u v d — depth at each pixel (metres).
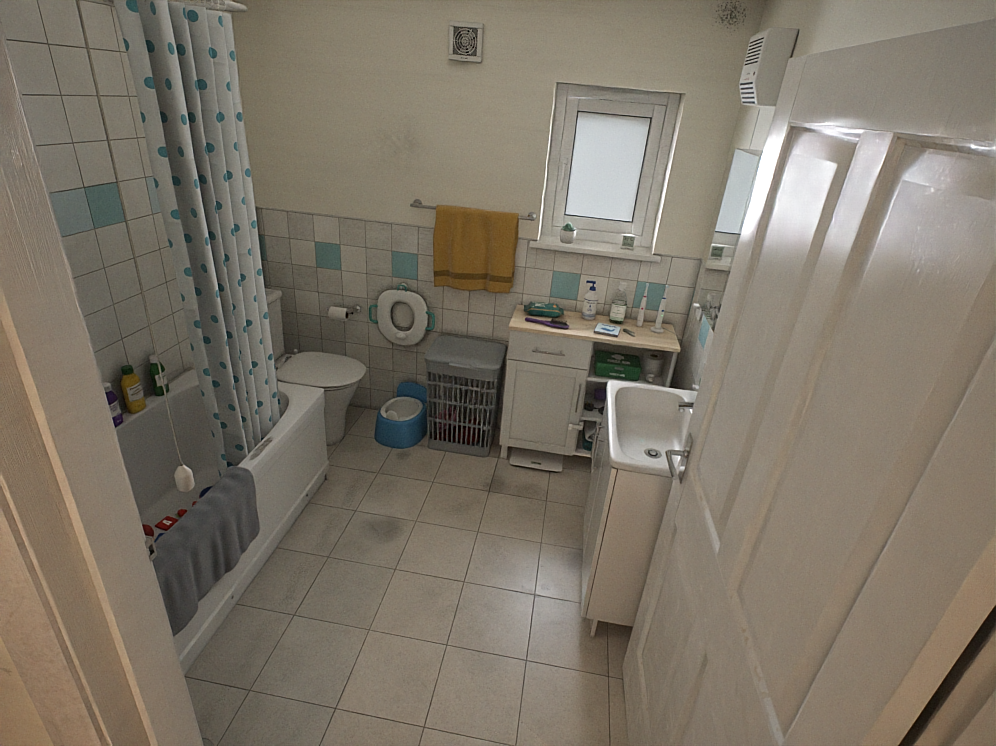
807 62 1.057
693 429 1.505
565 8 2.423
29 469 0.519
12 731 0.702
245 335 2.042
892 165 0.753
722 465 1.256
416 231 2.958
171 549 1.659
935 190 0.653
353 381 2.906
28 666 0.597
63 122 1.864
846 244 0.832
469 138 2.717
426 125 2.721
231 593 2.055
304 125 2.810
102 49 1.972
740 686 1.007
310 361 3.041
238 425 2.078
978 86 0.599
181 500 2.445
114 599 0.633
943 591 0.559
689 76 2.463
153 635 0.727
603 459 2.093
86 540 0.583
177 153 1.641
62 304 0.529
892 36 1.251
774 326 1.065
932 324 0.630
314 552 2.416
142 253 2.284
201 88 1.676
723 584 1.151
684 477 1.534
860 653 0.678
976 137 0.593
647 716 1.635
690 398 2.212
